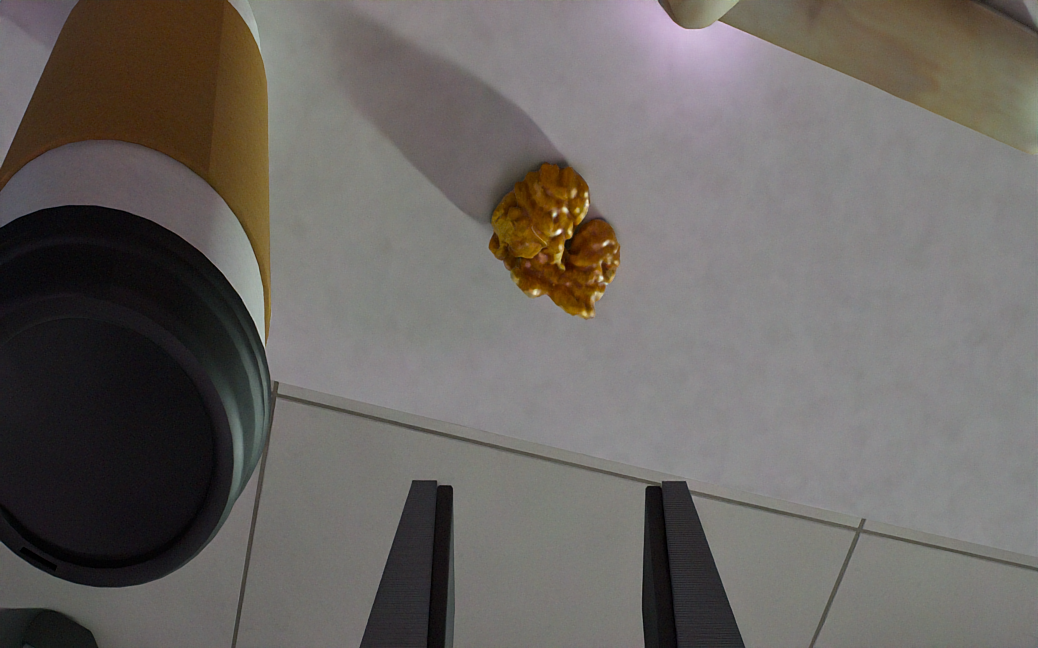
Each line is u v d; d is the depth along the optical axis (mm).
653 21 417
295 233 445
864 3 407
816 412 479
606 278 447
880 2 407
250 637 1875
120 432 334
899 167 439
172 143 343
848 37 411
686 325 463
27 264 319
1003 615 1890
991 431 485
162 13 372
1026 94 421
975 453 489
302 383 470
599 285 448
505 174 438
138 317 319
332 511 1784
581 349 466
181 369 325
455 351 465
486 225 445
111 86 350
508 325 461
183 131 347
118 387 329
